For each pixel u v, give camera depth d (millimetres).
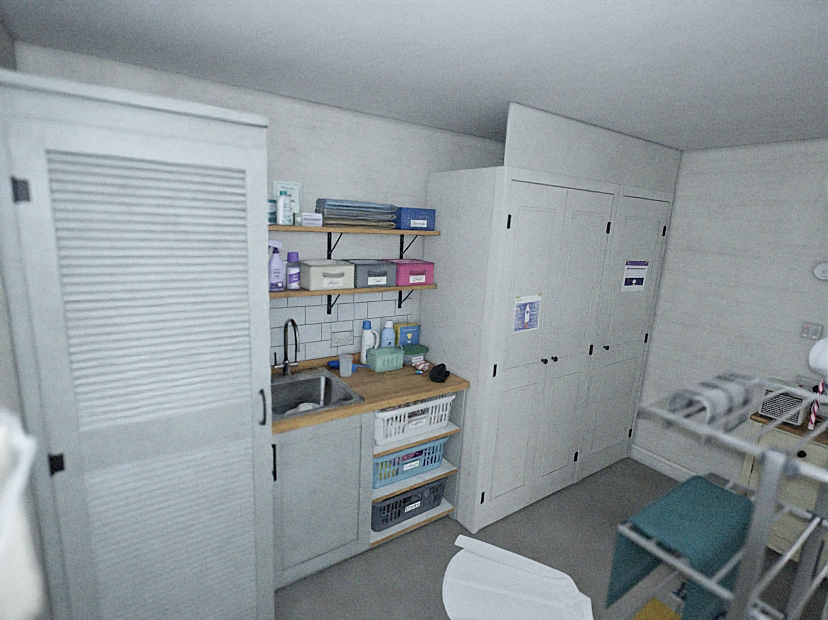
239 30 1382
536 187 2224
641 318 3118
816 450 2203
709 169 2841
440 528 2523
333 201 2176
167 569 1547
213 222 1406
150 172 1287
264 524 1726
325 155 2314
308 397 2336
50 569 1360
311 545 2052
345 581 2121
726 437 1044
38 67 1624
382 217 2374
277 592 2039
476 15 1196
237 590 1719
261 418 1630
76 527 1354
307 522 2014
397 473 2405
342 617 1930
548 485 2853
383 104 2188
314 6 1195
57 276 1206
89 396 1308
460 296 2424
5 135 1112
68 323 1244
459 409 2472
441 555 2319
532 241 2289
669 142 2724
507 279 2237
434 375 2384
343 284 2249
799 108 1877
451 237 2452
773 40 1248
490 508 2542
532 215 2249
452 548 2373
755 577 983
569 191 2380
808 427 2281
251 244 1485
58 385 1256
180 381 1449
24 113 1121
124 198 1262
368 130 2425
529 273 2326
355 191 2454
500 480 2544
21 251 1173
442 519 2600
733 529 1334
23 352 1218
